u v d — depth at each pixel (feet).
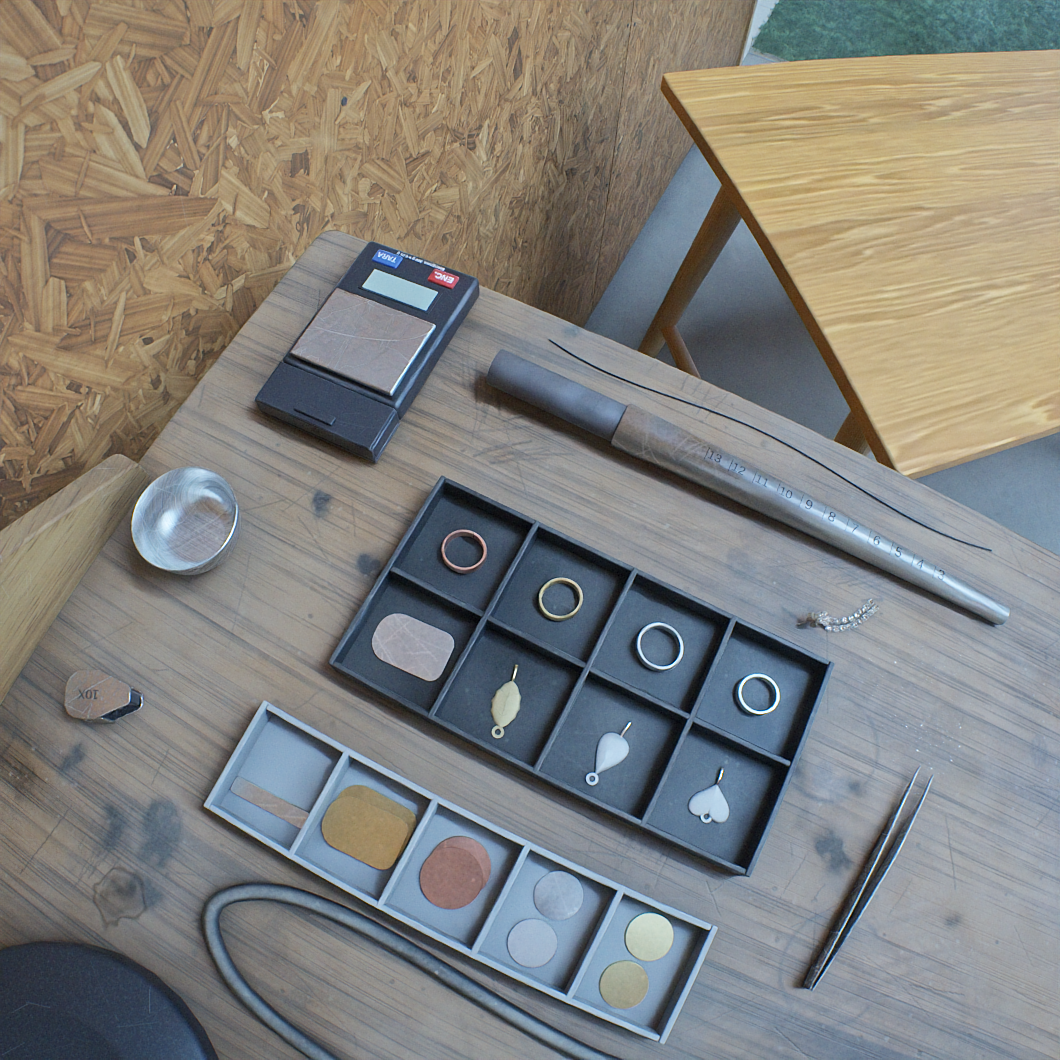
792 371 5.046
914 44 6.744
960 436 1.998
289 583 1.266
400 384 1.350
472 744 1.149
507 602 1.247
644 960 1.025
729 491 1.292
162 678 1.197
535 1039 0.990
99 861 1.075
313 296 1.505
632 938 1.038
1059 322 2.181
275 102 1.429
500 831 1.066
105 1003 0.926
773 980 1.019
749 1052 0.976
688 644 1.221
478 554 1.280
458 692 1.188
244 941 1.038
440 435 1.379
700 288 5.315
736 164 2.403
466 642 1.220
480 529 1.298
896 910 1.055
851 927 1.022
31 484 1.285
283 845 1.070
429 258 2.462
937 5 7.089
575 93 2.966
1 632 1.109
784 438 1.385
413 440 1.375
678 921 1.050
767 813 1.090
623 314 5.208
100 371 1.338
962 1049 0.962
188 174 1.312
